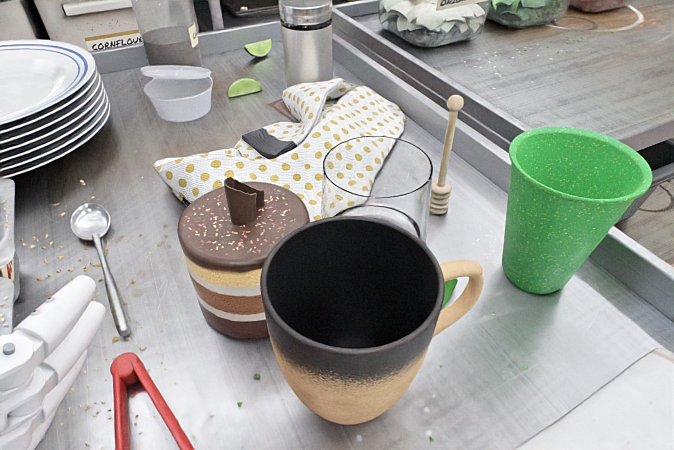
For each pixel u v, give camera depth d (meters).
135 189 0.450
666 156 0.854
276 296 0.242
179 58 0.598
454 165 0.478
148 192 0.446
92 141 0.517
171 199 0.438
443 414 0.279
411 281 0.254
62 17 1.508
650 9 0.823
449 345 0.316
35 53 0.537
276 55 0.699
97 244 0.382
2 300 0.264
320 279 0.274
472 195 0.440
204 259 0.273
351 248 0.265
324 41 0.549
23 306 0.343
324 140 0.445
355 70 0.638
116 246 0.390
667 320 0.330
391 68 0.654
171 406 0.284
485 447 0.265
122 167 0.478
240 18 1.887
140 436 0.270
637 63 0.646
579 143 0.325
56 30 1.523
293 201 0.312
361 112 0.516
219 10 1.704
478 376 0.298
